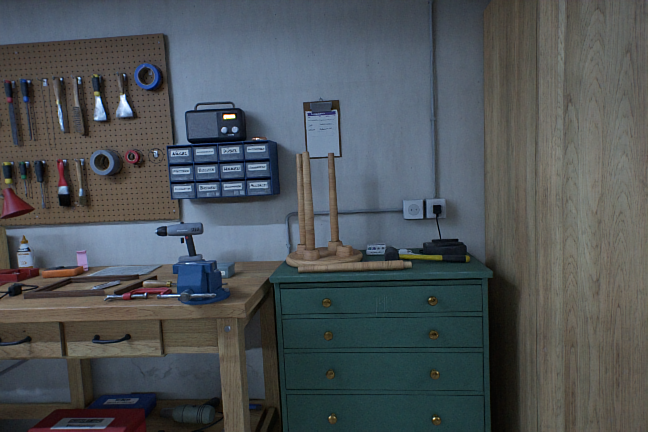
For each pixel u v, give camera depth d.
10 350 1.467
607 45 1.230
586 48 1.236
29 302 1.472
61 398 2.177
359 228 1.940
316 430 1.558
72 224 2.074
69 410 1.785
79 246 2.082
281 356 1.544
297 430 1.565
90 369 2.095
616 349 1.316
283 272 1.548
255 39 1.897
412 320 1.481
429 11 1.801
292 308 1.519
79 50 1.956
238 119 1.827
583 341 1.323
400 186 1.902
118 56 1.941
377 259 1.695
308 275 1.483
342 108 1.891
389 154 1.892
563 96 1.255
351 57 1.865
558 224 1.292
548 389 1.348
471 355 1.473
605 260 1.292
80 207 2.035
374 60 1.857
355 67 1.868
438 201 1.844
